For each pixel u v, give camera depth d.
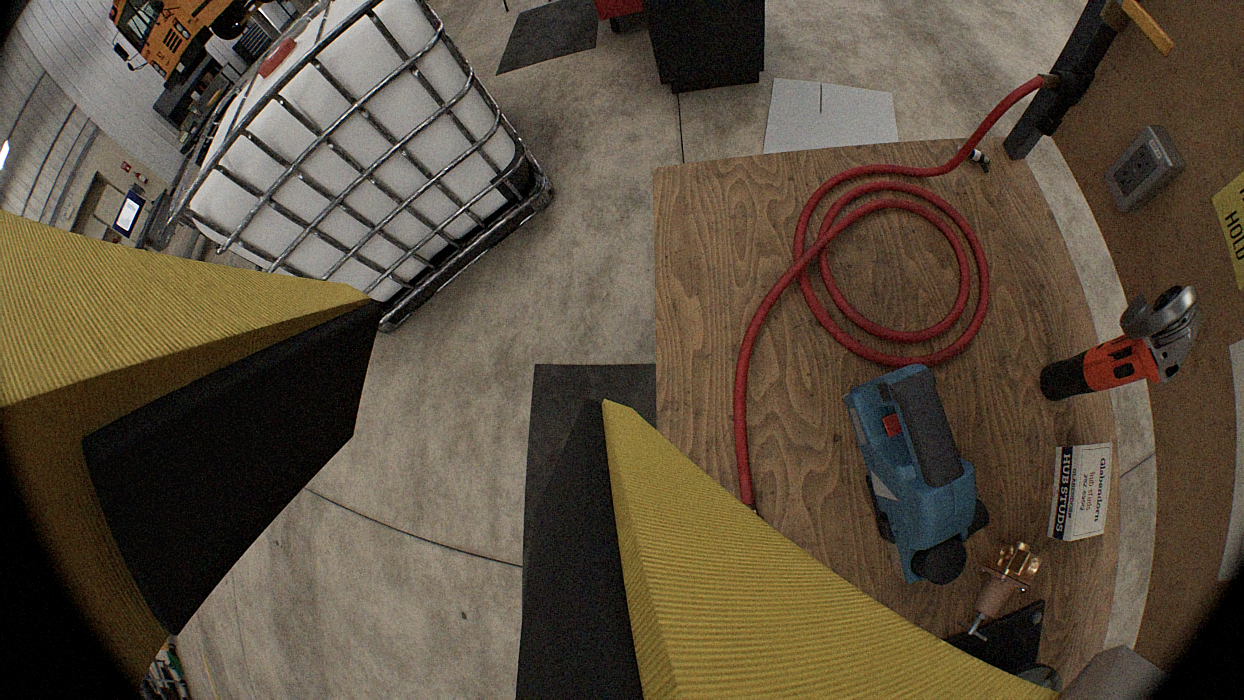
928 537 0.237
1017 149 0.485
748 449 0.429
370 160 1.116
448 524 1.196
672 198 0.627
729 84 1.917
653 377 1.326
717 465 0.429
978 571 0.271
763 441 0.430
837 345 0.462
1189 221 0.158
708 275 0.550
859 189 0.541
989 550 0.279
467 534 1.167
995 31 1.756
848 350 0.455
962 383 0.392
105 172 3.284
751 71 1.810
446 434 1.381
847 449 0.399
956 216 0.482
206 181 0.761
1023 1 1.857
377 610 1.020
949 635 0.239
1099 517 0.200
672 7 1.503
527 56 2.529
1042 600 0.201
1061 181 1.232
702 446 0.444
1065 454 0.281
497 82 2.467
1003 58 1.640
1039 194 0.467
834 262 0.514
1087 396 0.312
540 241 1.723
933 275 0.467
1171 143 0.171
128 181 4.030
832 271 0.509
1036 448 0.316
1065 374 0.303
